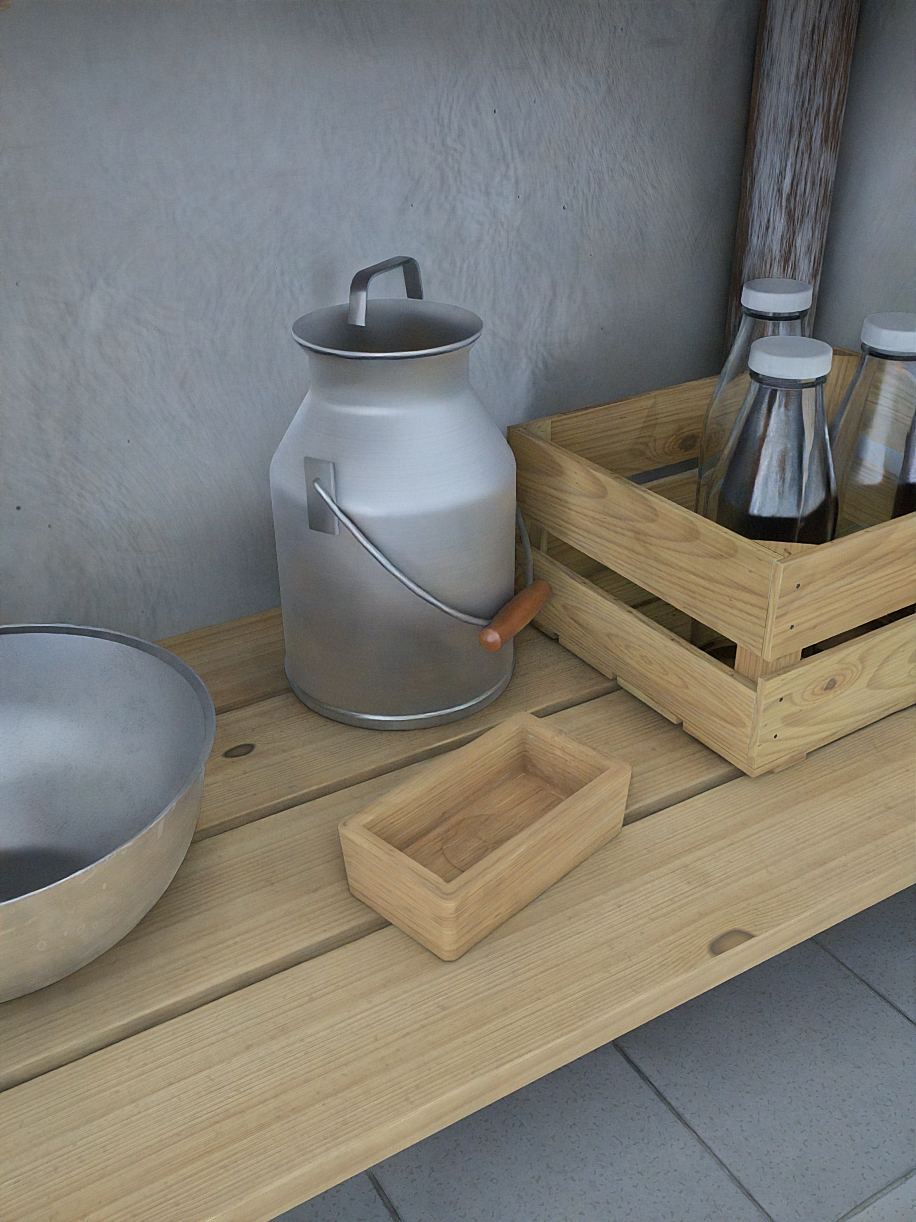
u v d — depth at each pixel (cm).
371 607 78.1
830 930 96.7
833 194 112.4
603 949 64.8
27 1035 60.3
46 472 90.7
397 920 65.8
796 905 67.7
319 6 86.8
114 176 84.4
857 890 68.9
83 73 80.6
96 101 81.8
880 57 104.3
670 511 76.6
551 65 98.2
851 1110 81.9
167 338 91.2
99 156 83.3
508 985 62.7
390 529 75.2
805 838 72.7
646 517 78.8
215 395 95.2
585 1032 60.5
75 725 73.8
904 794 76.3
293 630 83.4
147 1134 55.2
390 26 90.1
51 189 82.6
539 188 102.5
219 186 88.5
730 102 109.1
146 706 71.5
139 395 91.9
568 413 92.3
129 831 70.7
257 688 88.1
